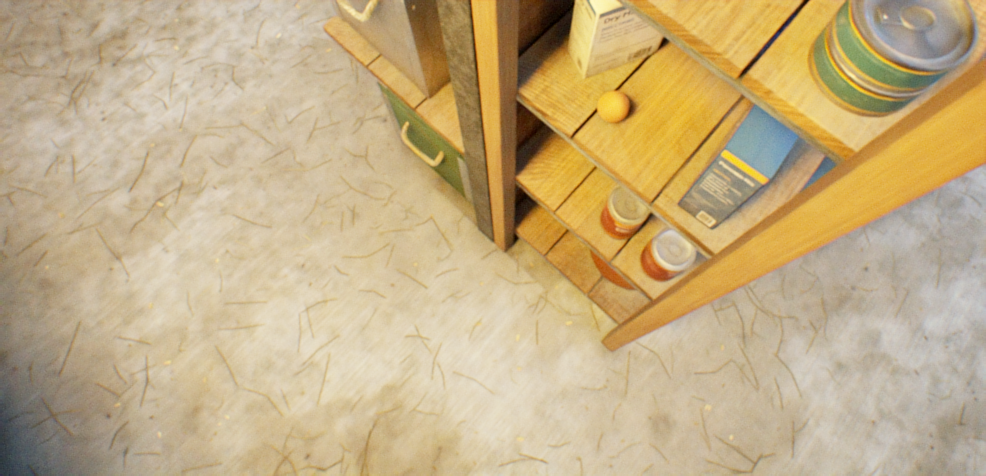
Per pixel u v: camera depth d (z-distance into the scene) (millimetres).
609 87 891
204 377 1535
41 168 1743
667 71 908
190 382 1529
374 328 1606
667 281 1148
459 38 785
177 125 1821
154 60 1910
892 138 393
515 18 706
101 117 1819
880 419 1576
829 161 1883
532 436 1517
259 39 1962
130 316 1587
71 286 1611
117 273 1631
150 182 1742
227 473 1450
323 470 1462
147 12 1983
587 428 1532
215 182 1752
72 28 1943
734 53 503
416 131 1584
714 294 782
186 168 1766
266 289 1634
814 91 492
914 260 1763
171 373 1535
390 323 1614
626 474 1493
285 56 1940
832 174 483
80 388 1510
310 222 1717
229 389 1526
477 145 1095
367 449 1486
